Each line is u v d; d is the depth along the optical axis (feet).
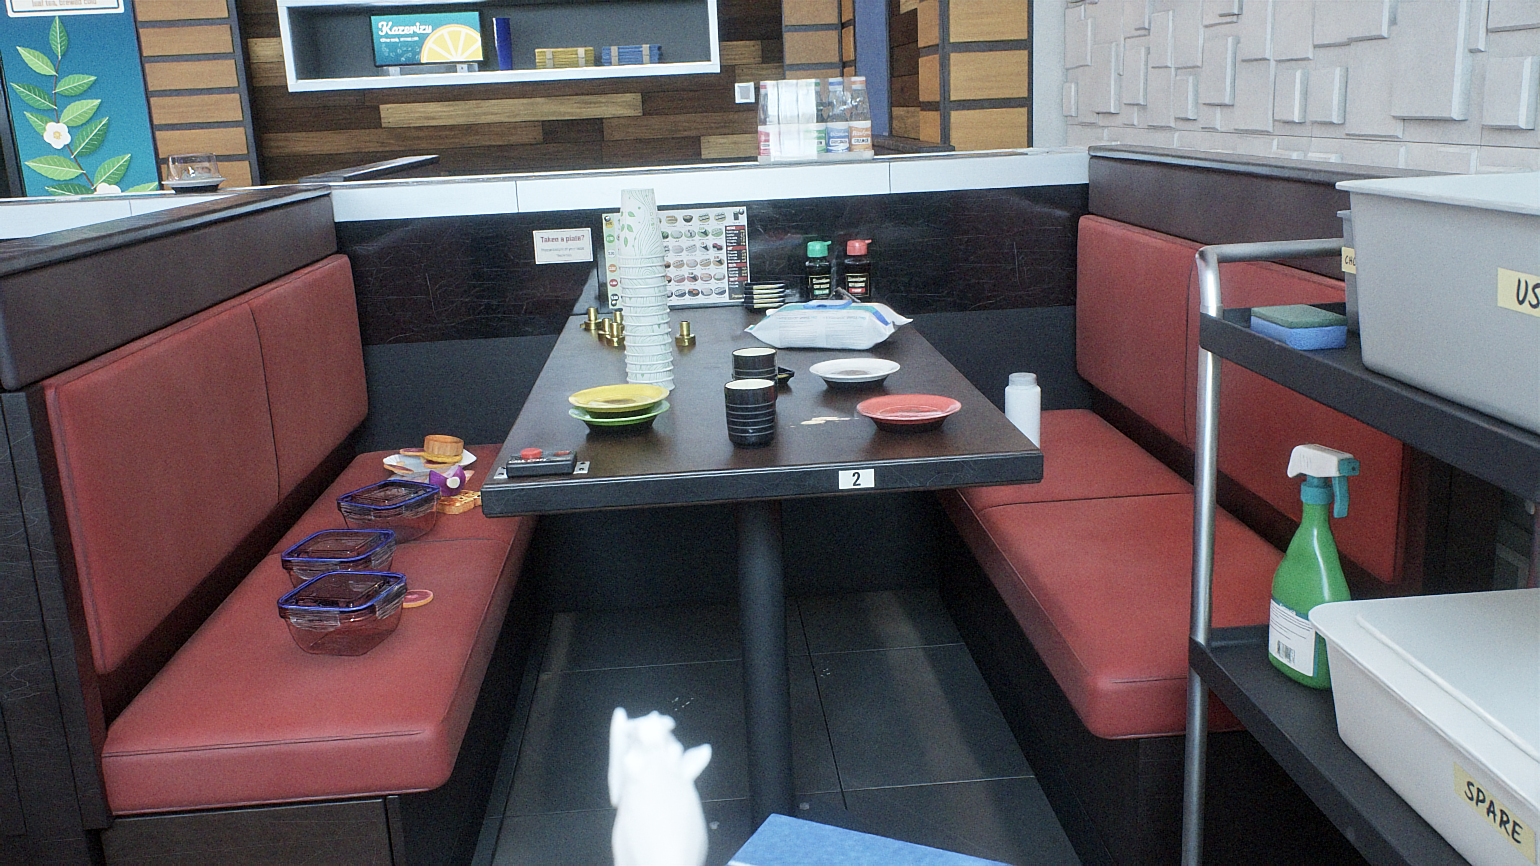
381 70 19.327
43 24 18.862
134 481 5.750
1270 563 6.839
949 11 11.992
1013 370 10.468
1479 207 3.389
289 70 18.738
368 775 5.588
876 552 10.760
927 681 9.139
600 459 5.913
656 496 5.664
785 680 6.903
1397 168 6.172
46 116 19.162
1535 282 3.204
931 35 12.423
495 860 7.198
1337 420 6.103
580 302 10.096
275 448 7.715
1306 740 4.460
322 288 8.907
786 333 8.260
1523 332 3.285
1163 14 9.535
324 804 5.662
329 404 8.871
